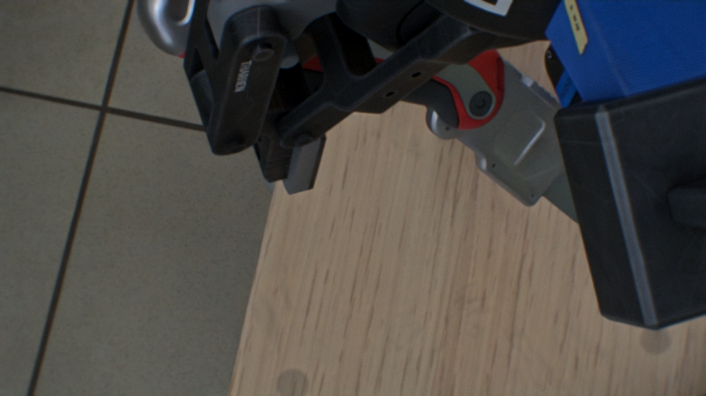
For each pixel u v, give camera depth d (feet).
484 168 1.457
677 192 0.873
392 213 1.733
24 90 4.359
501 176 1.466
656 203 0.885
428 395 1.683
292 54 1.095
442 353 1.694
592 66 0.929
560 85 1.431
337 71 1.184
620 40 0.914
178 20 1.270
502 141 1.454
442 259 1.719
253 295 1.714
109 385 4.151
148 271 4.226
